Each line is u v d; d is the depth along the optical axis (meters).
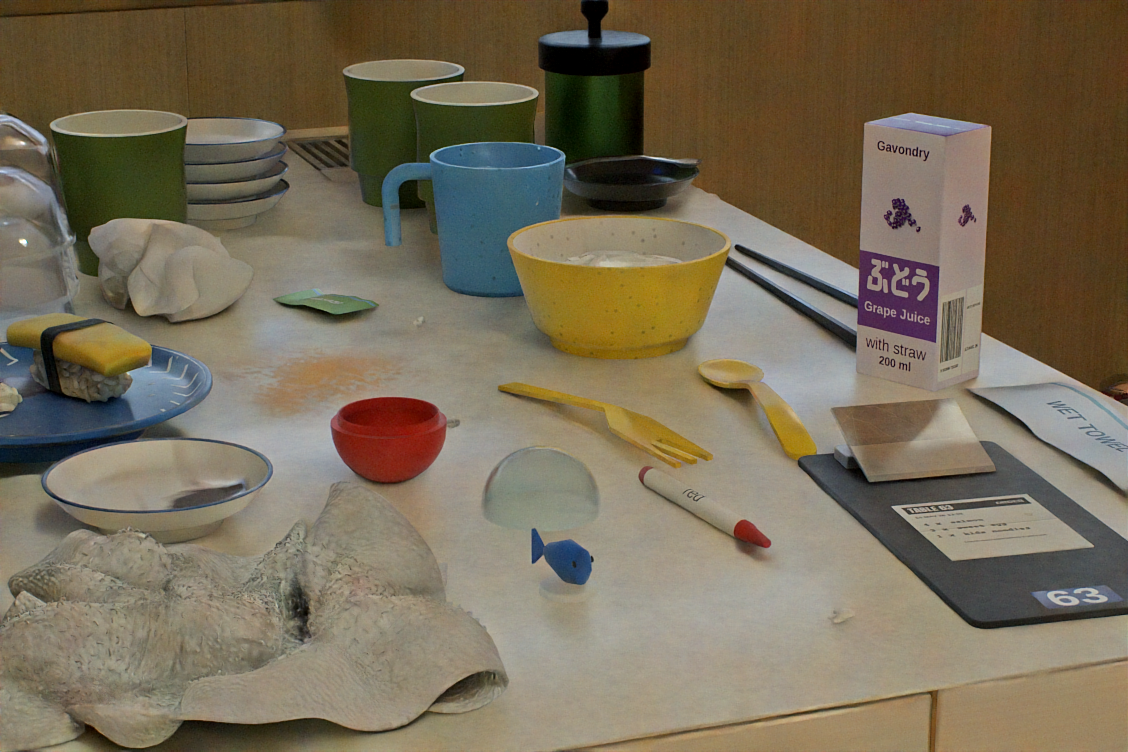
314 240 1.421
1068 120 1.959
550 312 1.182
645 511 0.981
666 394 1.132
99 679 0.788
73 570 0.840
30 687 0.788
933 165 1.107
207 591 0.839
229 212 1.429
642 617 0.875
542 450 1.054
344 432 0.998
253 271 1.266
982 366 1.174
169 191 1.331
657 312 1.169
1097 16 1.942
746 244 1.410
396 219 1.310
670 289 1.164
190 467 0.998
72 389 1.073
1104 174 1.984
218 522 0.961
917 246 1.123
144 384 1.098
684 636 0.858
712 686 0.817
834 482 1.005
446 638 0.795
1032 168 1.959
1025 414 1.086
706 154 1.856
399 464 0.997
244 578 0.894
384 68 1.531
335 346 1.209
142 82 1.692
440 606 0.807
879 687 0.816
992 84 1.926
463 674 0.785
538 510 0.982
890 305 1.141
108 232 1.247
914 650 0.846
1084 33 1.942
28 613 0.789
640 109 1.568
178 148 1.333
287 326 1.244
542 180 1.282
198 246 1.239
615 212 1.488
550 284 1.170
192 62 1.701
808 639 0.856
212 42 1.702
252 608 0.798
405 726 0.788
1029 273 1.985
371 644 0.803
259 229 1.447
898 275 1.134
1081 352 2.024
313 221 1.467
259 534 0.956
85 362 1.056
